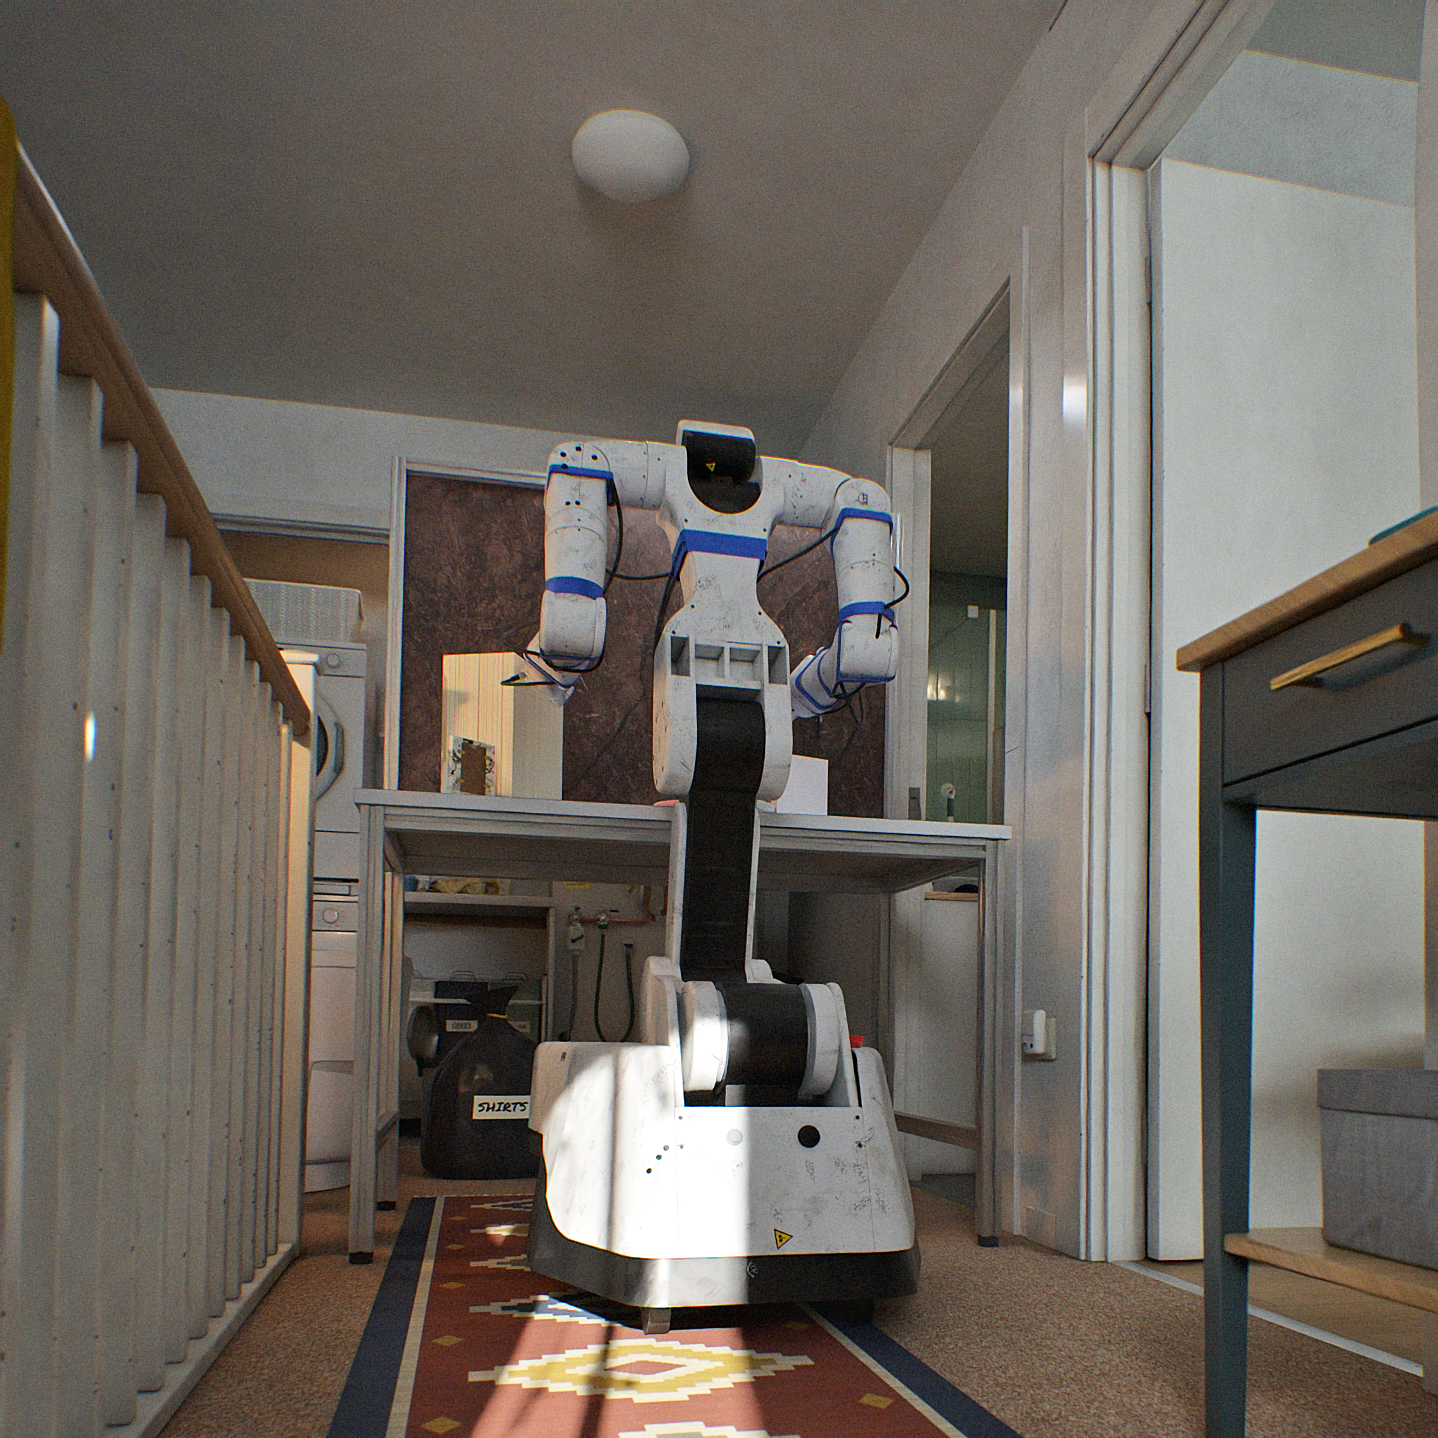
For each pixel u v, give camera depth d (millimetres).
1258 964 2339
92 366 977
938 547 5430
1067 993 2375
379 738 5133
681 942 2042
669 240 3335
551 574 1911
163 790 1315
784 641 2035
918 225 3255
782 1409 1351
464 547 2923
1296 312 2399
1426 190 1501
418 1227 2536
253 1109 1866
